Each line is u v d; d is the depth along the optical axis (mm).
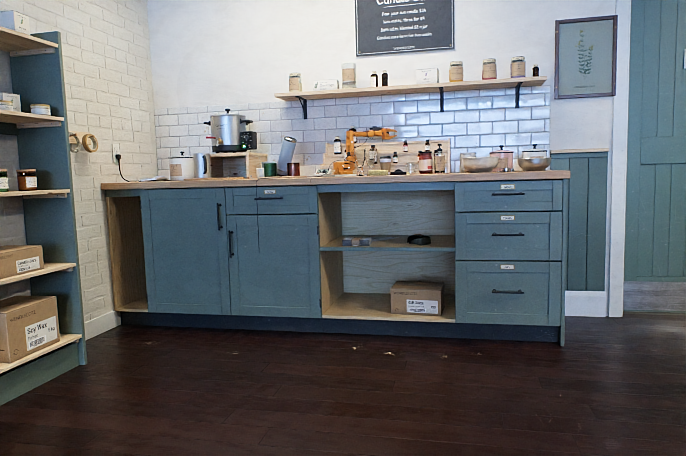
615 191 3137
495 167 3048
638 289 3275
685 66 3088
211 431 1921
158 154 3776
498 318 2774
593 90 3114
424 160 3017
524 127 3219
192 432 1917
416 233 3412
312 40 3455
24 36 2289
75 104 2990
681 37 3087
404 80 3354
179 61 3674
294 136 3542
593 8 3075
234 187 3145
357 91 3211
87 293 3077
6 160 2533
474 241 2765
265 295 3058
